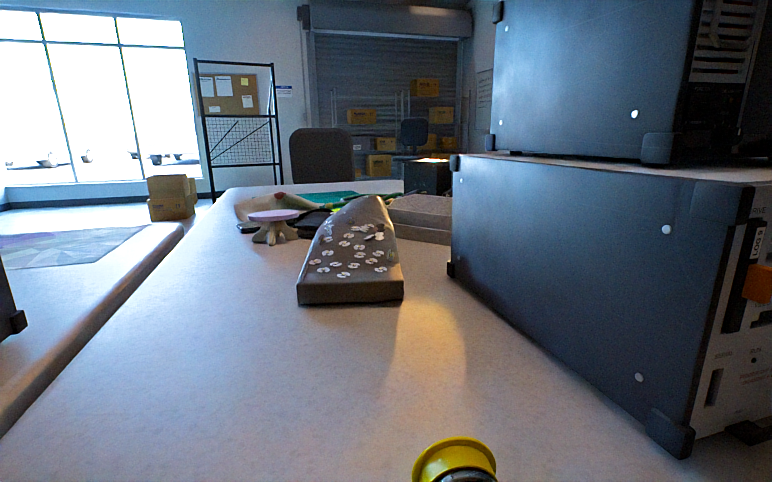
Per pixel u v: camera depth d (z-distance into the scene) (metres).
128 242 0.759
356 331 0.403
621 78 0.297
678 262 0.227
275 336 0.395
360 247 0.540
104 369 0.343
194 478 0.232
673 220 0.227
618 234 0.266
